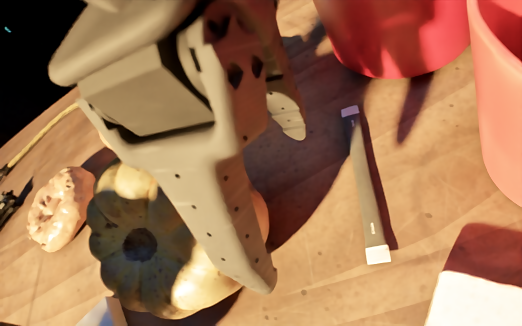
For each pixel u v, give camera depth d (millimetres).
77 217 269
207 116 69
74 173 290
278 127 237
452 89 186
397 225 160
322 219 182
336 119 216
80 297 238
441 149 170
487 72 91
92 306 227
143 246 141
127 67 59
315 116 226
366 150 192
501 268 127
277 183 210
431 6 149
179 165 73
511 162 109
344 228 173
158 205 124
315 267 169
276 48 109
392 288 145
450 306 114
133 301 136
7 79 2140
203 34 54
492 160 129
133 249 143
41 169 400
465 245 140
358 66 209
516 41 127
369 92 215
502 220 136
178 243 125
